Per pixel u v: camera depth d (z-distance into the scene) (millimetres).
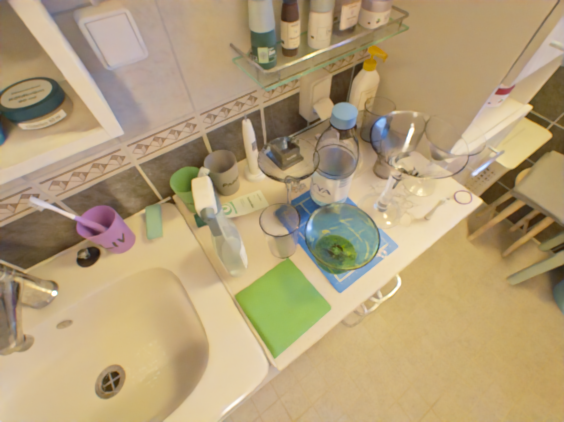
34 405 547
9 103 302
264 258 575
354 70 749
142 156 543
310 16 481
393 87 730
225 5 442
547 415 1105
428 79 639
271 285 532
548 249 1448
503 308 1332
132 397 555
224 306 519
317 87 640
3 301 425
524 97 832
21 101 304
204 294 532
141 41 382
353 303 523
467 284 1398
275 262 570
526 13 446
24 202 468
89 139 317
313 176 549
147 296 634
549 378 1173
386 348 1243
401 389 1157
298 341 488
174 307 643
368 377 1182
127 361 591
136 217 629
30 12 222
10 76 340
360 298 528
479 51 527
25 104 301
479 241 1529
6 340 395
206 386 450
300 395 1150
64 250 583
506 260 1466
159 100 486
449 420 1099
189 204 597
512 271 1433
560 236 1366
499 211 1614
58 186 484
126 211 615
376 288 538
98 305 568
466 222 1596
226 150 617
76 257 577
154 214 602
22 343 405
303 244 589
